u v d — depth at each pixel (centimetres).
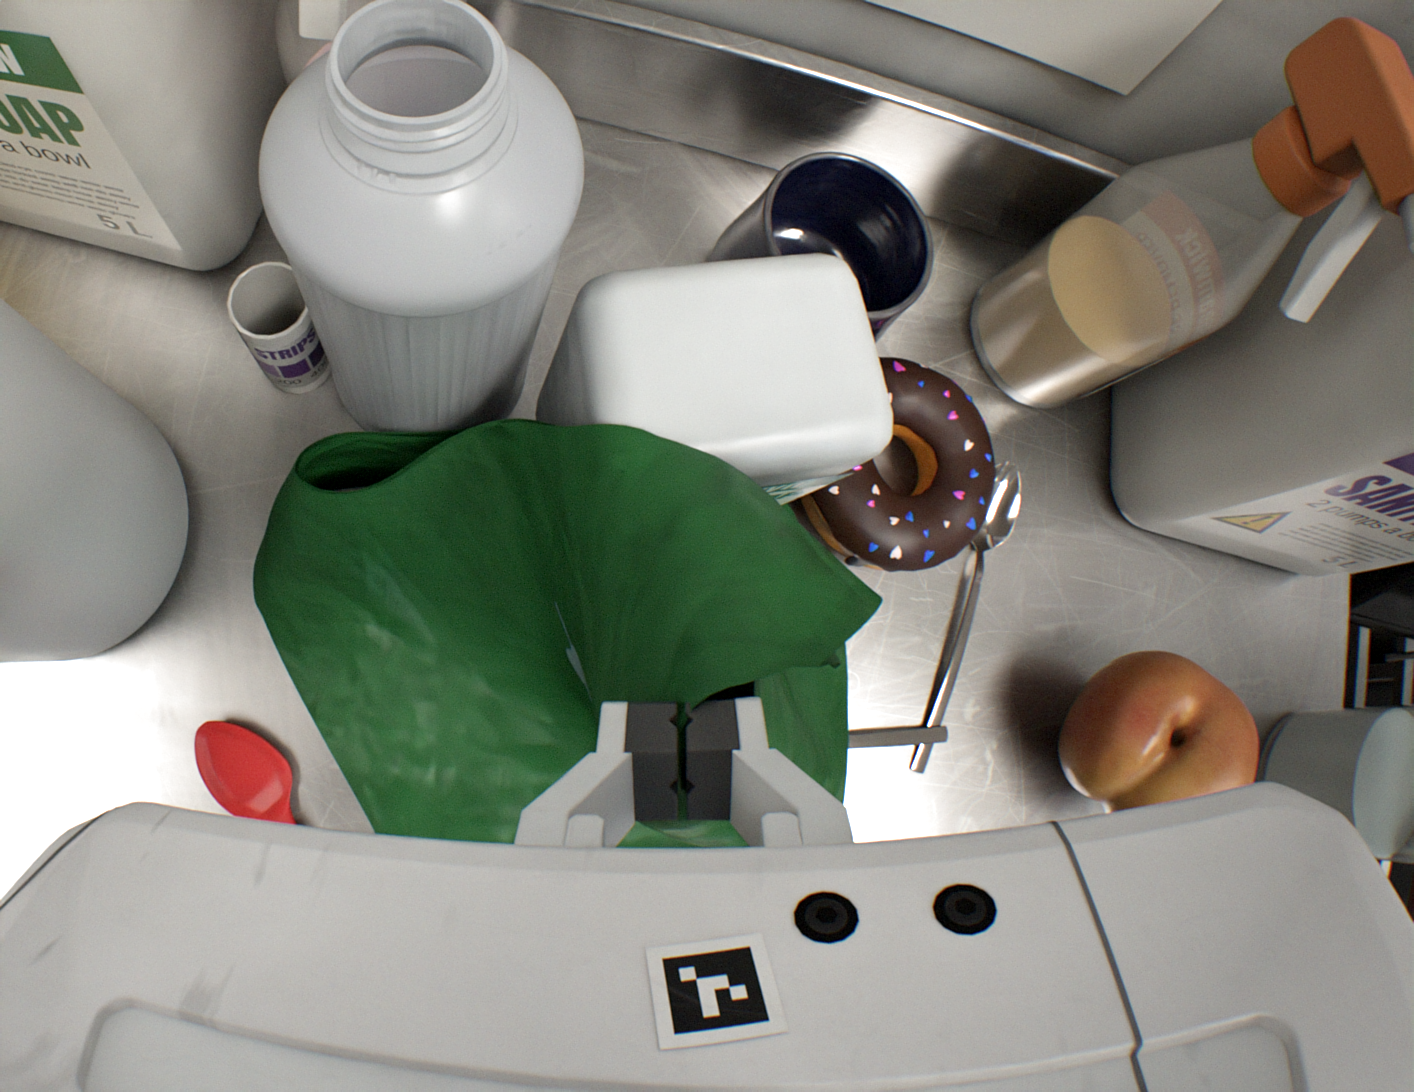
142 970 9.5
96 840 12.0
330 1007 8.7
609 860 10.4
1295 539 26.5
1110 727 25.4
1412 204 14.1
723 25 35.1
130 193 33.2
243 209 38.4
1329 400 20.5
